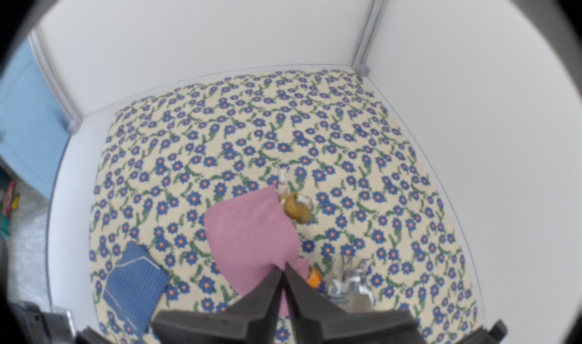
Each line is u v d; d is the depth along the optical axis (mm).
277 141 322
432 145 333
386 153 342
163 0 203
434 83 285
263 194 204
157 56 303
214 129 320
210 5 257
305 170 301
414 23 266
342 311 60
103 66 241
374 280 230
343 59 472
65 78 183
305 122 351
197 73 386
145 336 146
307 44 408
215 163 288
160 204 243
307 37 390
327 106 382
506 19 88
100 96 294
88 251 178
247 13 300
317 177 298
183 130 312
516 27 79
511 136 162
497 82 160
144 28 232
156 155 281
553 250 79
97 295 149
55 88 163
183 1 225
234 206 206
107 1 128
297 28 363
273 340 72
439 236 271
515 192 166
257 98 370
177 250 218
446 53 233
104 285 162
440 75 265
